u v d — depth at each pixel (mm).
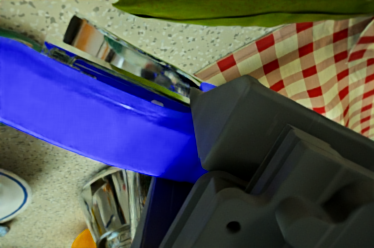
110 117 109
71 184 364
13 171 316
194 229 64
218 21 191
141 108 111
